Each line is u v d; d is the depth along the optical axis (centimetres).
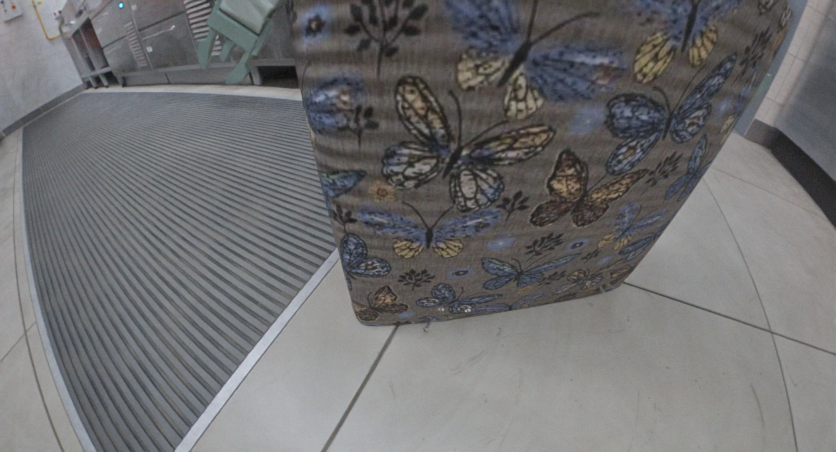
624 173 14.8
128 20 103.3
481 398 25.4
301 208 46.7
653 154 13.8
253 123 74.5
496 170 14.0
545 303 32.1
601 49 8.9
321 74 11.7
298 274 36.6
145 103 111.5
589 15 8.0
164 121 85.5
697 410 21.1
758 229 41.1
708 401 21.5
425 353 29.0
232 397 24.6
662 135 12.6
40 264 35.6
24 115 173.2
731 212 45.2
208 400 24.0
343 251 21.3
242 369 27.0
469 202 15.9
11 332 24.1
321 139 14.7
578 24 8.3
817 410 15.6
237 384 25.7
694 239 39.8
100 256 38.1
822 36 38.0
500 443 22.2
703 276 34.0
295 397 25.3
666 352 26.6
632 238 22.4
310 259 38.5
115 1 97.0
